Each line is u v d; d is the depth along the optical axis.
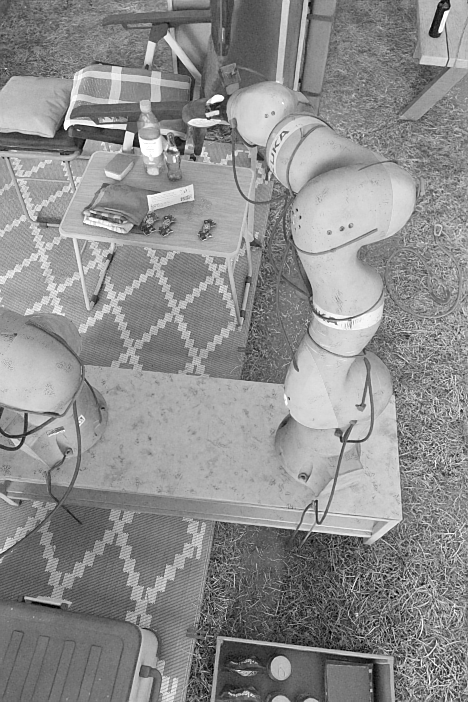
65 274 2.227
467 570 1.638
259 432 1.476
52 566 1.621
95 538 1.666
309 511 1.386
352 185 0.826
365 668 1.434
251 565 1.635
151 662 1.390
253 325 2.110
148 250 2.306
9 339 0.727
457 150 2.679
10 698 1.086
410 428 1.886
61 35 3.209
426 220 2.425
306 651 1.511
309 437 1.267
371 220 0.842
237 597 1.586
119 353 2.025
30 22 3.273
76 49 3.096
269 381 1.976
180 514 1.580
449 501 1.750
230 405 1.519
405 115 2.802
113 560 1.634
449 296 2.182
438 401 1.938
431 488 1.772
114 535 1.673
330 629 1.542
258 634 1.530
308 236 0.857
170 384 1.552
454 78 2.596
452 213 2.456
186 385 1.551
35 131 1.990
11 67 2.973
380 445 1.462
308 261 0.899
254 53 2.331
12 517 1.697
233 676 1.476
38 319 1.071
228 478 1.406
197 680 1.475
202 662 1.498
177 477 1.405
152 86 2.119
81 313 2.121
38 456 1.342
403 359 2.037
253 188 2.406
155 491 1.385
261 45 2.296
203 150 2.661
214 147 2.674
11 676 1.106
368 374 1.020
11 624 1.157
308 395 1.066
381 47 3.181
